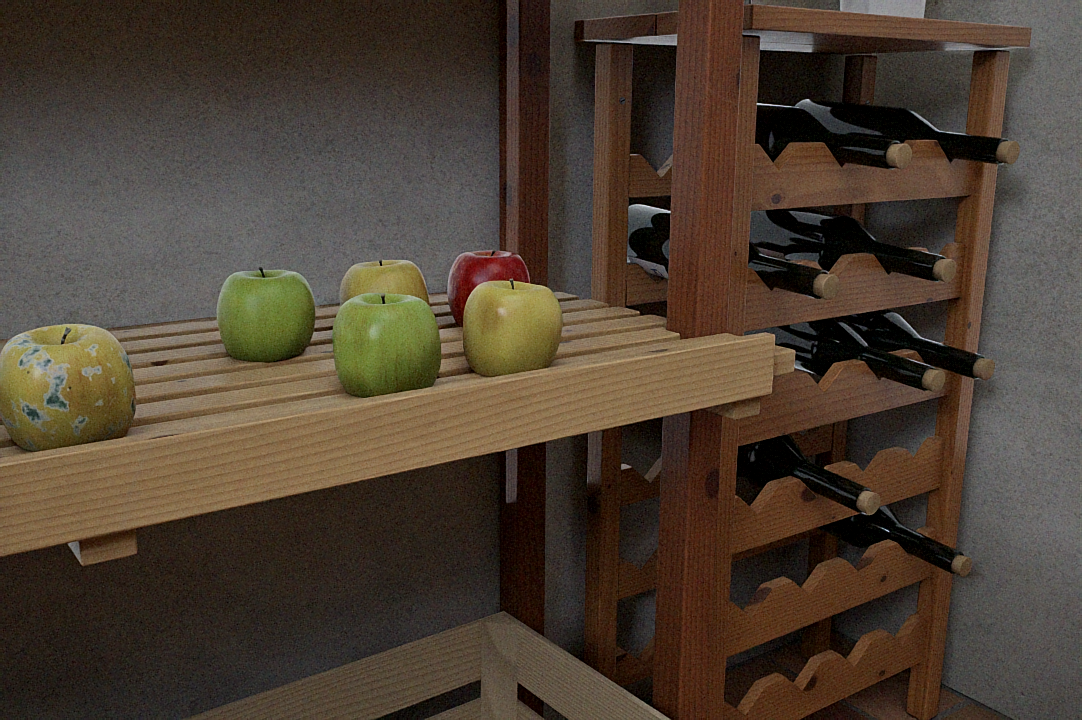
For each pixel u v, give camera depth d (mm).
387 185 1075
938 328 1434
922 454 1313
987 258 1362
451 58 1089
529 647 1110
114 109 912
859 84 1360
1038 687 1383
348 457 642
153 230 952
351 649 1163
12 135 871
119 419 616
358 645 1167
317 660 1141
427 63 1074
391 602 1181
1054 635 1355
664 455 976
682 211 913
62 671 984
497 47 1117
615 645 1305
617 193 1164
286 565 1096
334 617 1142
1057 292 1291
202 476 591
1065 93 1252
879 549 1291
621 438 1242
